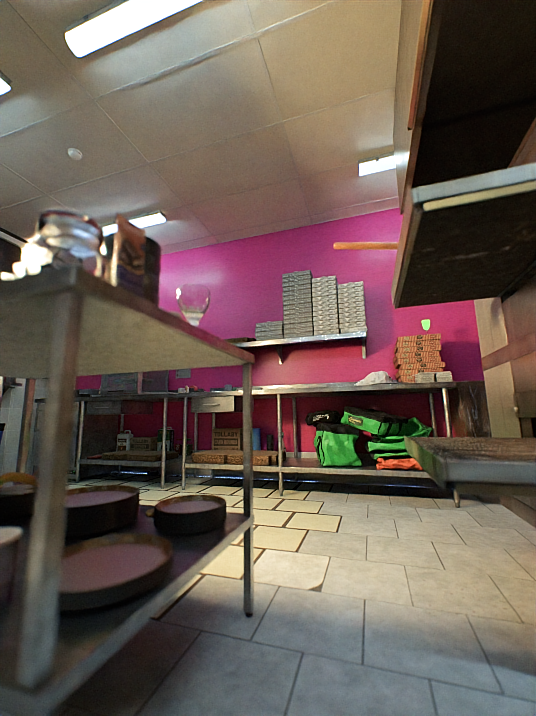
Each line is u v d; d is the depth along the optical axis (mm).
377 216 3486
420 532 1818
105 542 826
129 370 1356
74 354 505
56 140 2544
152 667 862
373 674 828
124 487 1218
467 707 730
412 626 1013
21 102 2234
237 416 3633
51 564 446
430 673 828
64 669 447
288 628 1013
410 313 3221
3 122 2382
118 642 530
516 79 1937
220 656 898
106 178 2957
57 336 495
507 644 927
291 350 3554
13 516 1114
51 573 445
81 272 503
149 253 843
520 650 903
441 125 2224
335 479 3192
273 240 3842
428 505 2351
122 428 4021
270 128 2468
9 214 3452
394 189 3158
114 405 3362
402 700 751
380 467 2522
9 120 2367
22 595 637
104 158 2729
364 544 1662
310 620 1051
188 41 1887
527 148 1157
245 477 1148
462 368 2999
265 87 2159
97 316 634
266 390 2844
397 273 1294
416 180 2219
